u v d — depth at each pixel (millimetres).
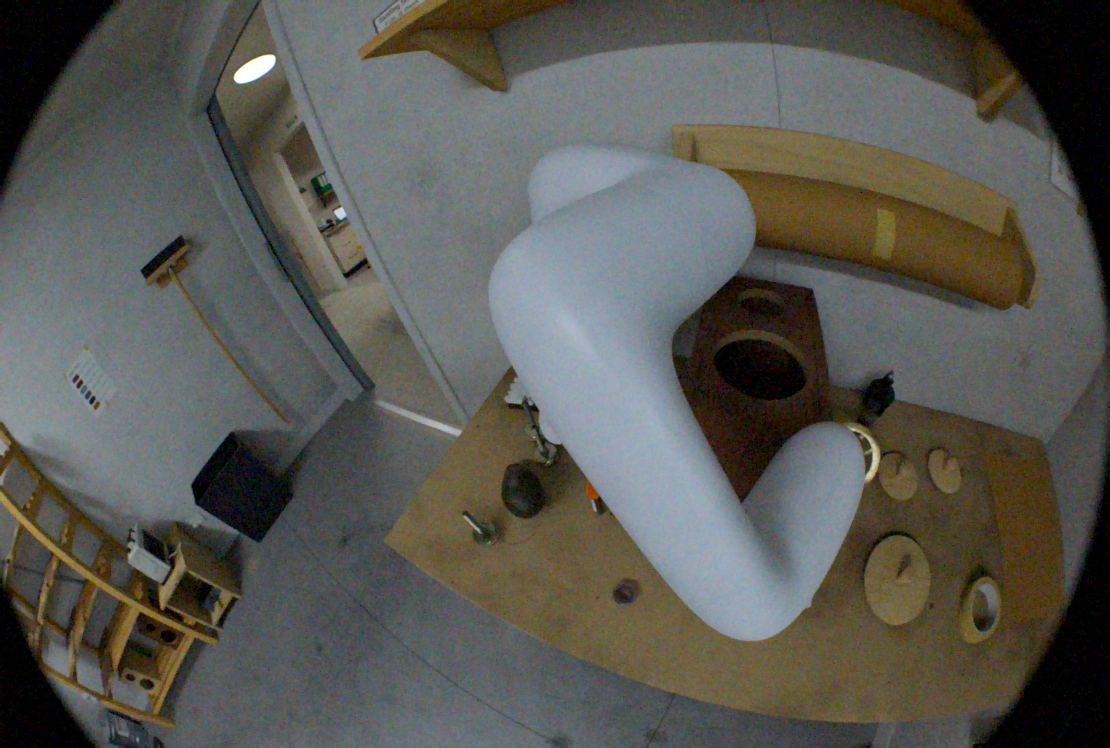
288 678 893
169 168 829
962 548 209
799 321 373
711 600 133
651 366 115
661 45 286
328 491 1644
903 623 200
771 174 290
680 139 353
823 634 259
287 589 1236
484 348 979
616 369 114
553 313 118
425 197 667
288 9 330
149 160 701
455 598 1124
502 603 416
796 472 175
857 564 297
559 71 371
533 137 475
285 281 1574
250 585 1266
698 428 122
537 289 120
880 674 178
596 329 114
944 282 201
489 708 804
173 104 662
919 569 233
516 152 508
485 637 998
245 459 1382
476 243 706
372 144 605
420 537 518
